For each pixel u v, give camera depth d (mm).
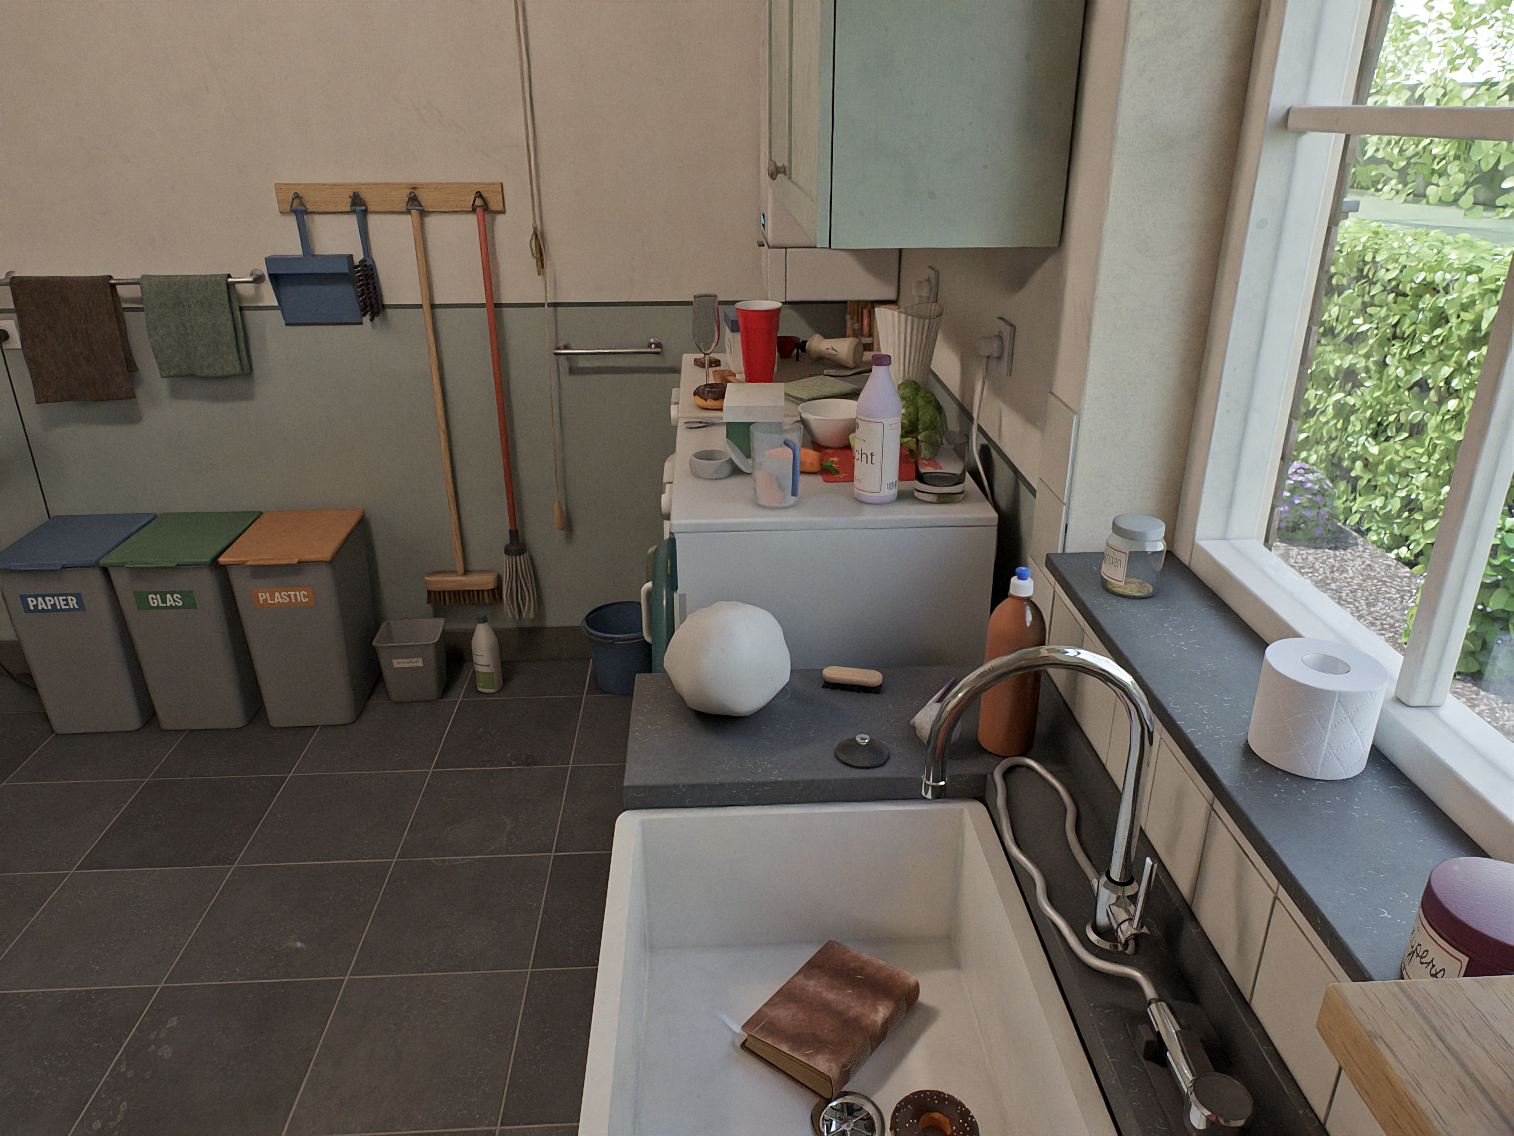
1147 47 1281
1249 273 1334
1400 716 1052
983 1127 1274
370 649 3487
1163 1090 992
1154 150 1328
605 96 3009
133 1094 2078
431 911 2546
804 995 1412
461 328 3245
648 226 3156
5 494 3375
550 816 2884
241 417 3318
